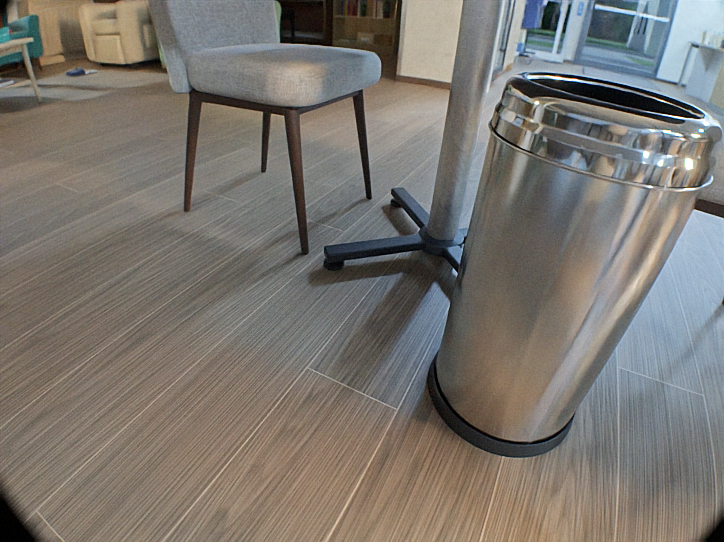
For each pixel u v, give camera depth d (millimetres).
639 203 339
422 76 3195
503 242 437
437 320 837
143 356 702
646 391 695
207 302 840
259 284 903
